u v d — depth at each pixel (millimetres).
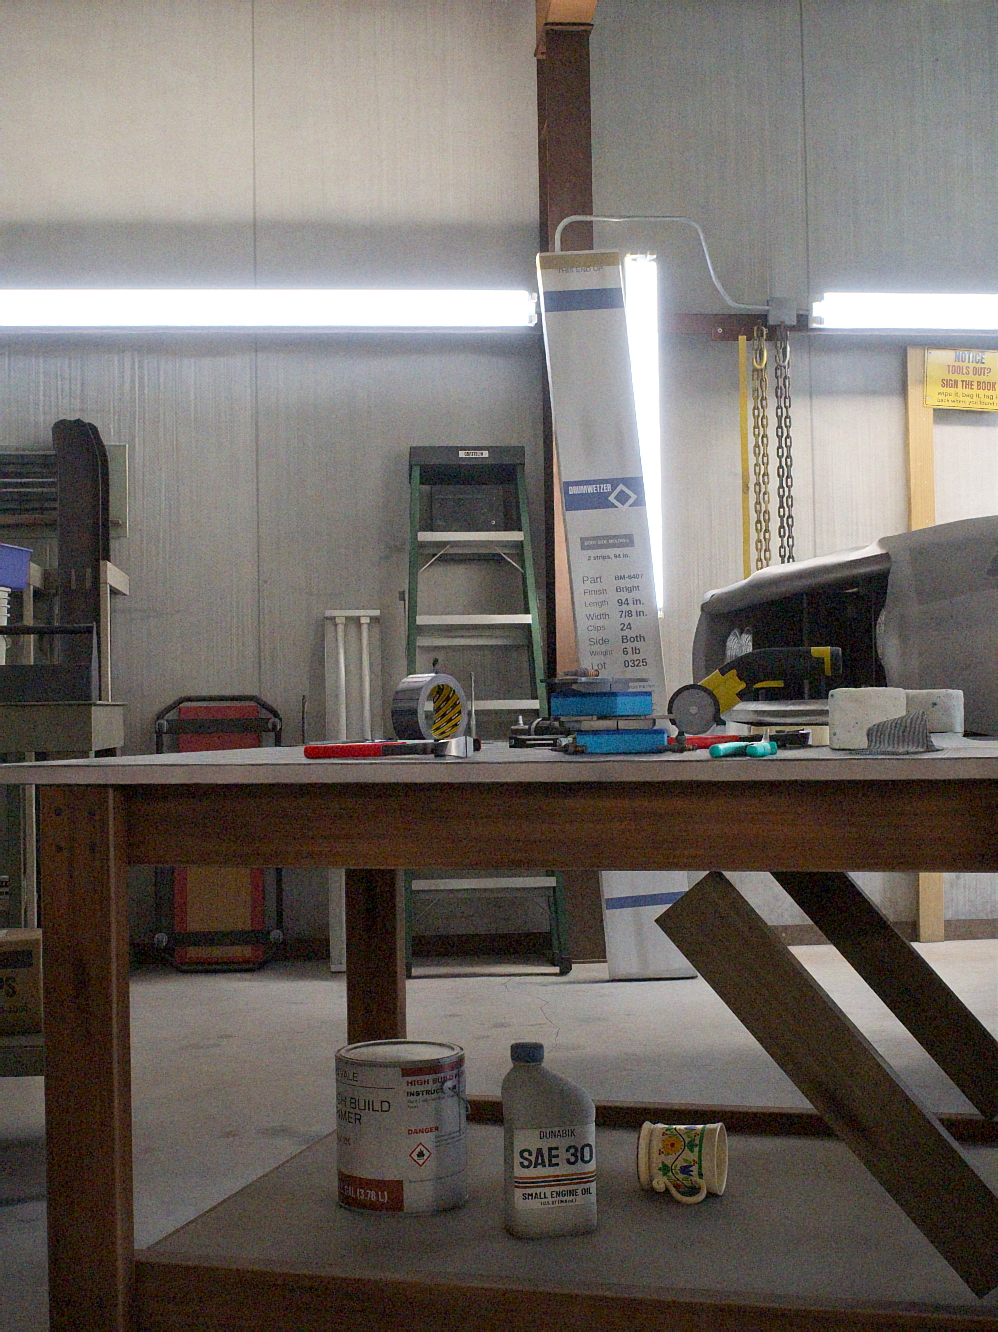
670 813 1845
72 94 6341
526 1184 2159
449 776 1856
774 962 1854
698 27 6561
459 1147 2317
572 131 6214
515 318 6138
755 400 6274
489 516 6334
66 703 3339
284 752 2430
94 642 3483
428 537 6213
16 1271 2807
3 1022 3445
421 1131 2275
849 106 6602
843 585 4412
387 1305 1917
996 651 3342
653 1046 4618
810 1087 1842
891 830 1786
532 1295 1875
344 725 6211
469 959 6293
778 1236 2152
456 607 6428
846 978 5699
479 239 6466
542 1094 2166
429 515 6429
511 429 6463
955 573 3358
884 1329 1779
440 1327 1901
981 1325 1754
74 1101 1976
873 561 3485
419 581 6419
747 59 6574
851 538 6565
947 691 2566
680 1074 4259
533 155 6485
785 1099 3965
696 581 6502
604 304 6083
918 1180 1812
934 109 6628
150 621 6322
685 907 1880
